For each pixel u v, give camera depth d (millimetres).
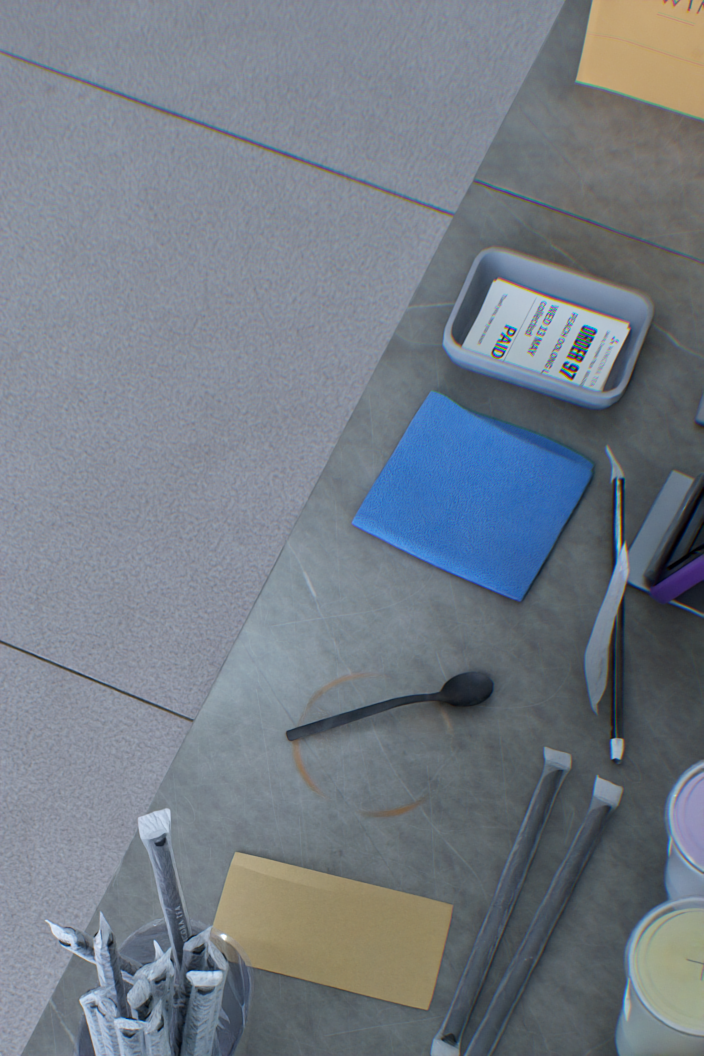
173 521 2930
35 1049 1685
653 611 1829
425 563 1848
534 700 1798
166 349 3037
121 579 2897
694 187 1998
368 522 1856
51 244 3106
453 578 1842
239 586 2892
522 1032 1688
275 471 2960
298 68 3226
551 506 1861
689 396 1911
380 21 3260
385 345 3037
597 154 2013
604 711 1794
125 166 3159
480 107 3197
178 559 2908
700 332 1936
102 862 2741
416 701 1783
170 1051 1684
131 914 1727
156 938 1719
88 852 2746
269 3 3274
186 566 2904
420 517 1856
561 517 1857
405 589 1838
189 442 2978
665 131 2022
